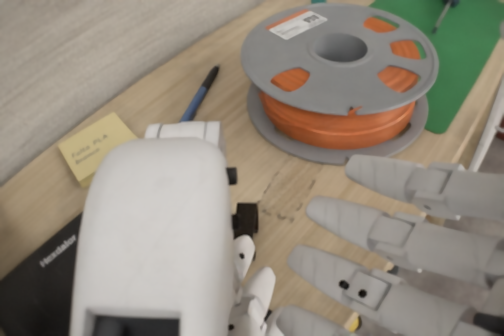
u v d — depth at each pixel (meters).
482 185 0.108
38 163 0.426
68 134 0.453
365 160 0.150
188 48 0.549
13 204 0.389
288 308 0.132
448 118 0.424
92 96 0.495
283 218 0.359
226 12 0.615
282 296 0.311
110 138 0.431
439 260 0.106
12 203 0.390
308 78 0.381
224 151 0.091
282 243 0.343
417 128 0.412
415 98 0.349
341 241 0.340
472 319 0.091
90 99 0.495
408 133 0.409
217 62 0.520
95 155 0.414
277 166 0.398
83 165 0.406
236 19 0.593
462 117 0.427
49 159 0.429
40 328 0.280
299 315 0.127
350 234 0.138
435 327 0.092
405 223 0.125
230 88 0.482
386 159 0.144
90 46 0.457
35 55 0.402
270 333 0.169
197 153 0.055
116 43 0.486
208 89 0.484
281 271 0.326
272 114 0.420
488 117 0.922
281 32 0.433
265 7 0.613
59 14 0.402
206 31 0.603
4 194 0.399
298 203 0.368
